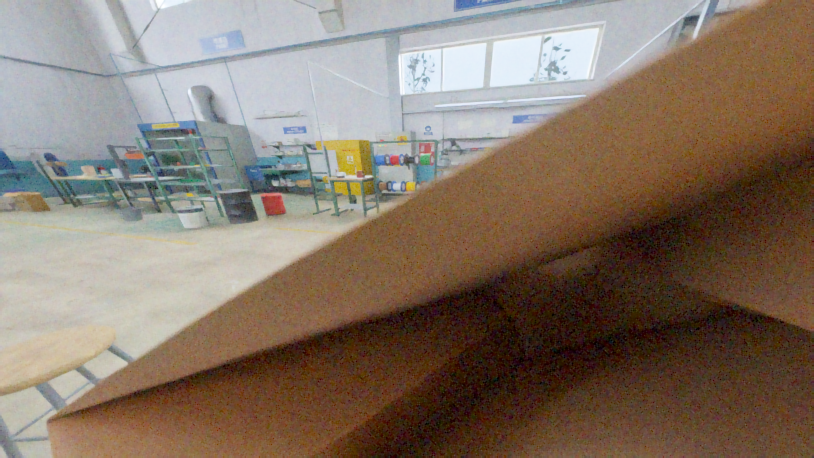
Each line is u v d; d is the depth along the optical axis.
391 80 5.287
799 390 0.054
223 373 0.069
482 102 4.505
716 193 0.072
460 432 0.083
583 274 0.208
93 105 7.284
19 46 6.103
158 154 6.728
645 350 0.120
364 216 4.059
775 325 0.110
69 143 6.973
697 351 0.099
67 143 6.941
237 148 6.745
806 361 0.068
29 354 0.755
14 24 6.008
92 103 7.262
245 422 0.052
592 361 0.126
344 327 0.098
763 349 0.085
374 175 3.893
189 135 3.680
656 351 0.114
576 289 0.208
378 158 3.718
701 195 0.065
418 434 0.096
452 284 0.080
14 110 6.146
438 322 0.141
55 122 6.717
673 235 0.124
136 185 8.344
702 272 0.080
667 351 0.109
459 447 0.070
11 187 6.238
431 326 0.132
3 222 4.106
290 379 0.070
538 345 0.213
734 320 0.137
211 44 6.112
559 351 0.185
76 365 0.729
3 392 0.644
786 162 0.051
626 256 0.196
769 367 0.069
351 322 0.090
